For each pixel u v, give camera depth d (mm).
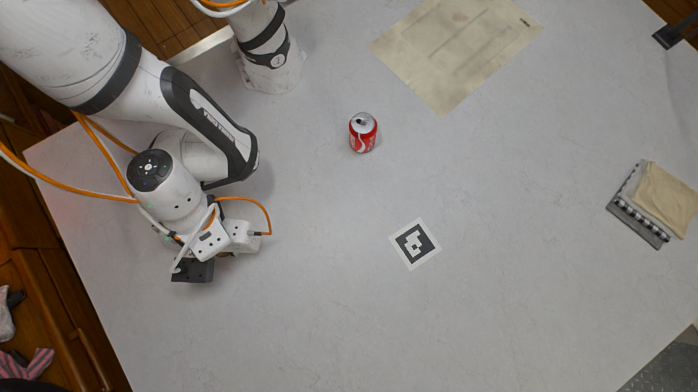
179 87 412
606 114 847
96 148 820
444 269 749
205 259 575
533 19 920
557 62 886
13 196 881
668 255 758
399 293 735
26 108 1199
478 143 826
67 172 804
